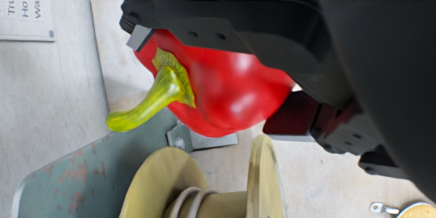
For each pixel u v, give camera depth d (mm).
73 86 408
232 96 130
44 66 355
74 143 393
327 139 103
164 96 150
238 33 65
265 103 136
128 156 295
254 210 181
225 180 463
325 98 93
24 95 317
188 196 290
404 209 425
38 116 335
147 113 151
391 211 421
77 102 412
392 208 423
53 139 355
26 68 324
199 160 465
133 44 135
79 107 415
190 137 457
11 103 297
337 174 435
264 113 140
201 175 363
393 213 422
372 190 429
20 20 314
